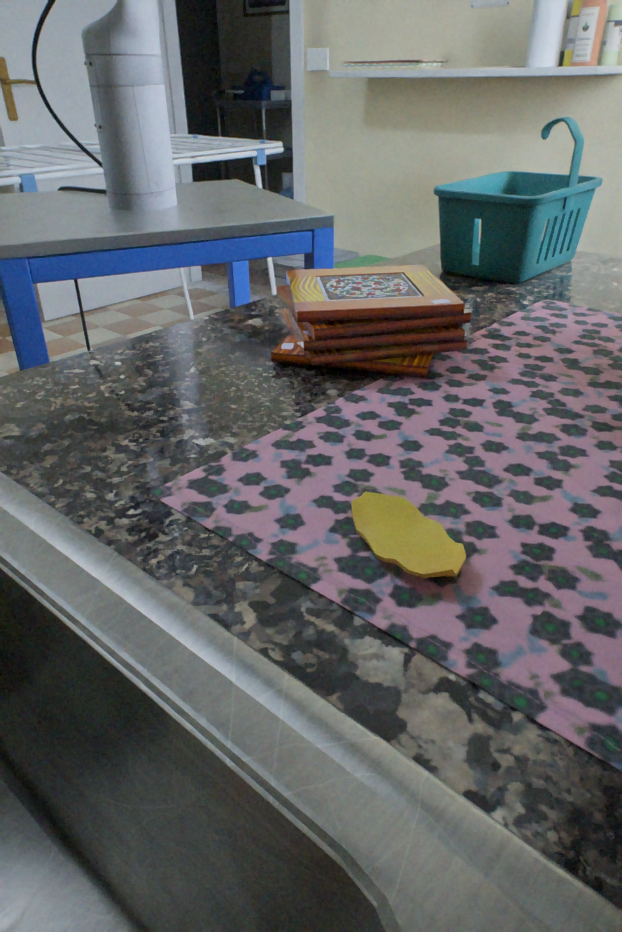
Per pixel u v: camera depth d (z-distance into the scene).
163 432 0.416
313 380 0.485
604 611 0.274
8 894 0.349
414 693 0.240
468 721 0.230
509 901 0.179
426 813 0.198
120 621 0.269
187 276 4.014
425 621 0.270
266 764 0.213
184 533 0.324
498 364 0.505
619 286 0.683
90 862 0.356
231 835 0.232
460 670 0.247
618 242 2.367
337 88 2.877
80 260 0.770
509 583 0.289
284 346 0.515
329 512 0.337
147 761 0.261
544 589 0.285
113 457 0.389
